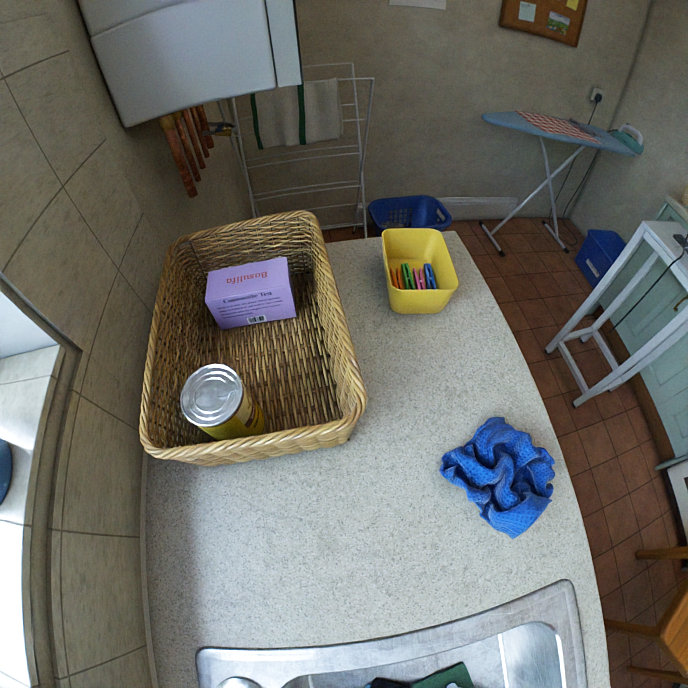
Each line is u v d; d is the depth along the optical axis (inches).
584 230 76.49
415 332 19.43
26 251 8.81
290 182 67.12
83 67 10.66
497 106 53.28
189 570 12.72
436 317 19.95
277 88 34.63
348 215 77.39
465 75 47.64
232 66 14.35
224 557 13.13
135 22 10.37
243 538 13.66
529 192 74.12
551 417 50.14
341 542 13.42
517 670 11.55
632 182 53.47
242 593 12.17
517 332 60.41
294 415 16.74
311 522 14.01
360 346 19.13
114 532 11.49
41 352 10.61
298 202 72.12
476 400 16.77
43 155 9.10
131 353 16.49
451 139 60.85
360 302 20.94
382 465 15.32
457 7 35.43
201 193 33.08
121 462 13.63
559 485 13.66
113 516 11.81
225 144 46.28
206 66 13.98
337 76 47.65
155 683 9.04
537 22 35.14
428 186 71.86
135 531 13.08
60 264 10.91
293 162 62.90
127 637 9.22
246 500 14.69
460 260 22.67
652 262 35.73
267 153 60.07
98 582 9.22
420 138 60.54
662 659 20.32
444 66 46.22
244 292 17.67
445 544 12.94
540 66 43.74
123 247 16.40
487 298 20.59
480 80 48.35
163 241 22.81
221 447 11.20
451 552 12.69
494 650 13.64
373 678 13.59
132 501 13.64
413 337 19.25
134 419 15.70
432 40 41.64
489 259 72.14
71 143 10.86
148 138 19.83
